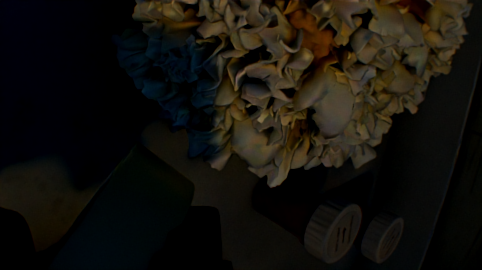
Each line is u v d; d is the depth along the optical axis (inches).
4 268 3.55
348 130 6.38
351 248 18.70
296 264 15.54
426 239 16.86
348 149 7.10
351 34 5.12
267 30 4.97
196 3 5.56
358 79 5.38
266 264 14.06
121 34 7.22
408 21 5.38
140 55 7.17
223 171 11.08
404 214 17.56
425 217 16.79
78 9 7.08
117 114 8.35
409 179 17.18
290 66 4.93
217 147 7.04
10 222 3.75
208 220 3.56
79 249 3.01
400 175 17.49
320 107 5.81
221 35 5.52
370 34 4.75
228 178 11.30
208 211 3.72
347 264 19.03
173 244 3.22
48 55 6.98
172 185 3.76
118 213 3.21
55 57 7.08
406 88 6.61
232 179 11.43
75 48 7.29
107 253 3.09
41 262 8.11
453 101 15.26
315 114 5.92
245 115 6.33
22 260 3.94
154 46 6.48
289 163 7.00
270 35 4.95
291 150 7.09
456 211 16.15
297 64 4.99
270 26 4.95
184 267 2.88
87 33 7.35
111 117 8.27
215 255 3.28
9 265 3.69
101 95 7.96
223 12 4.94
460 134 15.22
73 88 7.51
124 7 7.69
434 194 16.37
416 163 16.83
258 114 5.72
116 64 7.97
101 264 3.06
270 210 13.16
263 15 4.82
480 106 14.88
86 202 8.47
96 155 8.30
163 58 6.38
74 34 7.18
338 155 7.92
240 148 6.48
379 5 5.11
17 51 6.57
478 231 15.49
